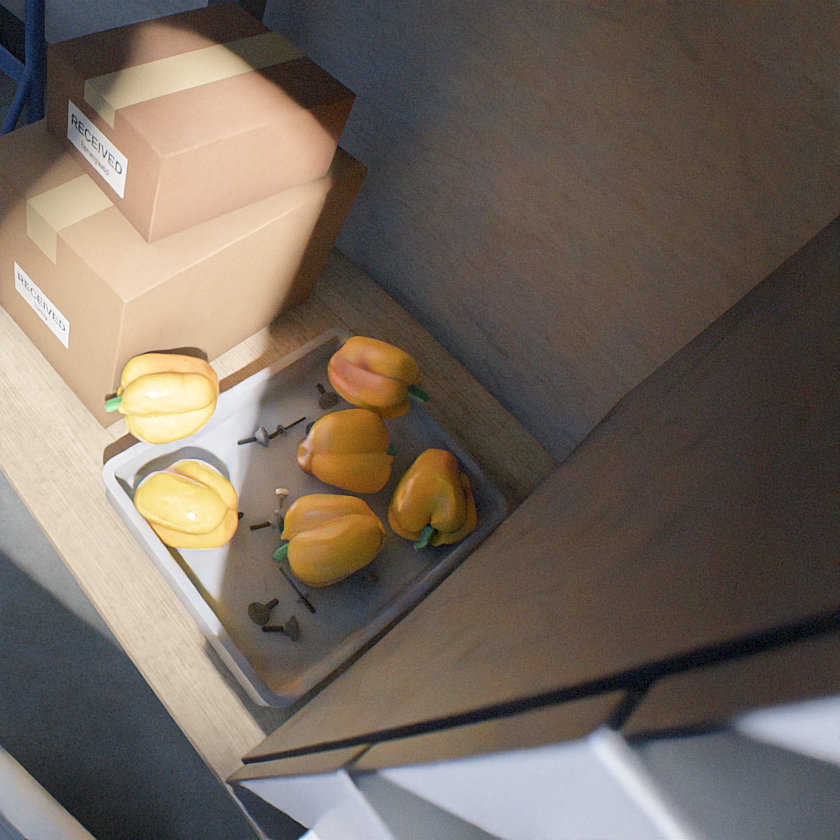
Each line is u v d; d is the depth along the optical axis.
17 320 0.739
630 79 0.497
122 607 0.582
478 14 0.587
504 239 0.679
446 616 0.318
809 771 0.072
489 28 0.585
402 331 0.760
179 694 0.541
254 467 0.656
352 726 0.253
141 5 1.014
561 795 0.120
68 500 0.637
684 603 0.119
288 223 0.591
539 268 0.657
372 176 0.801
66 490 0.643
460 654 0.229
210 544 0.559
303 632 0.567
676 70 0.463
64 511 0.631
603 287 0.602
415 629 0.354
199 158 0.493
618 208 0.556
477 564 0.389
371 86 0.738
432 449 0.597
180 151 0.477
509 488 0.650
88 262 0.535
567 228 0.610
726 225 0.479
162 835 0.662
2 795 0.369
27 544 0.845
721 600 0.107
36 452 0.664
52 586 0.816
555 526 0.298
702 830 0.091
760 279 0.472
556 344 0.676
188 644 0.565
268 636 0.565
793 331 0.222
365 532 0.539
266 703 0.493
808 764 0.072
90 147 0.563
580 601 0.174
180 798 0.683
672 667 0.107
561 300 0.649
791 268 0.337
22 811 0.365
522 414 0.755
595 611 0.157
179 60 0.544
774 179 0.434
